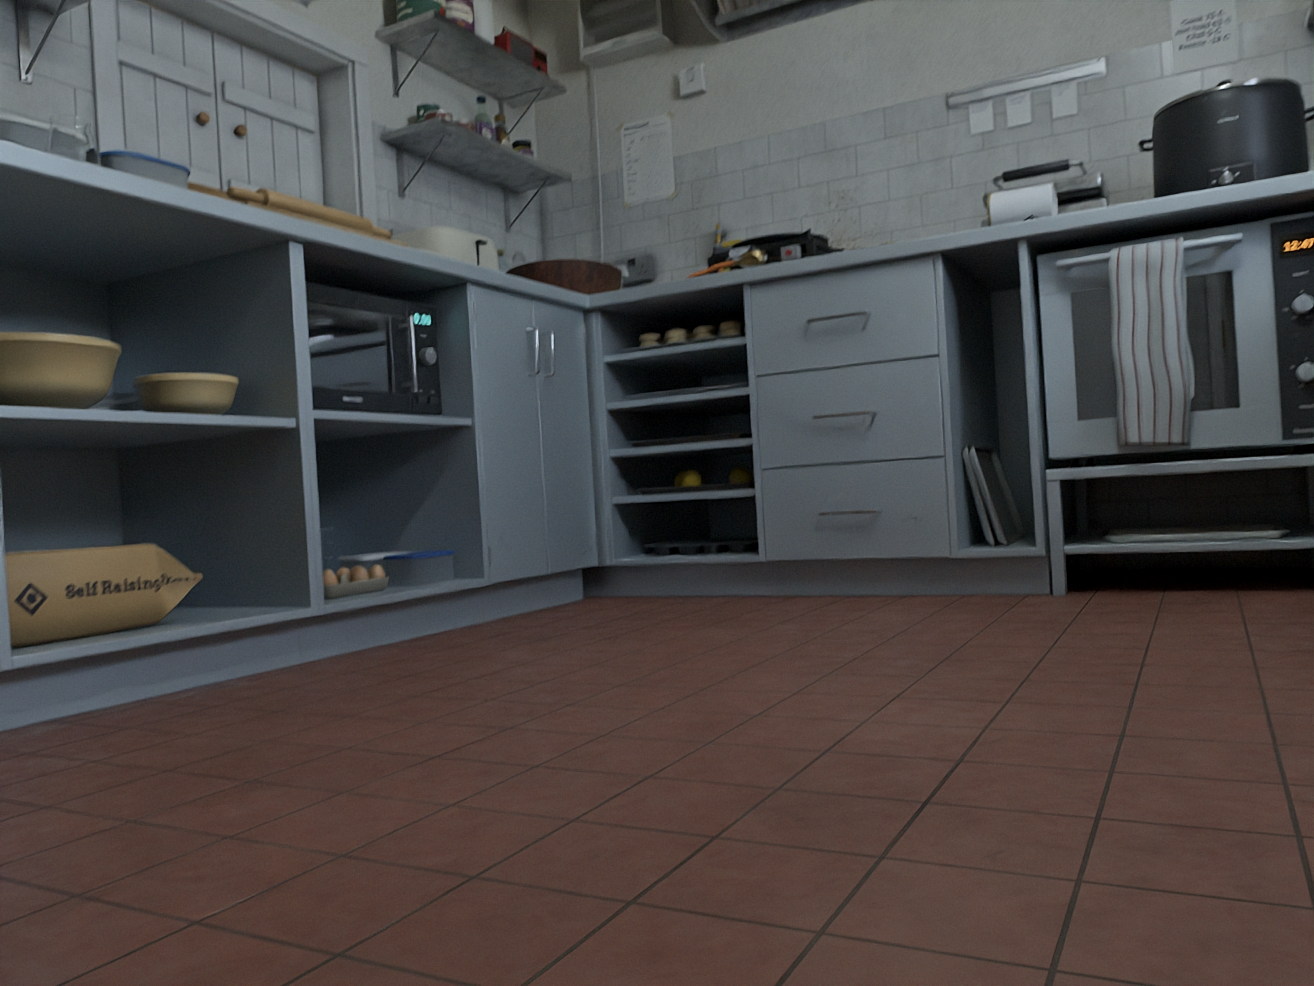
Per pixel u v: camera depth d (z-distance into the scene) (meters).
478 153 3.311
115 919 0.792
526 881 0.821
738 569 2.874
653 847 0.882
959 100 3.133
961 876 0.778
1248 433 2.279
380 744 1.328
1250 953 0.629
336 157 3.079
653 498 2.942
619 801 1.020
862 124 3.295
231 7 2.675
